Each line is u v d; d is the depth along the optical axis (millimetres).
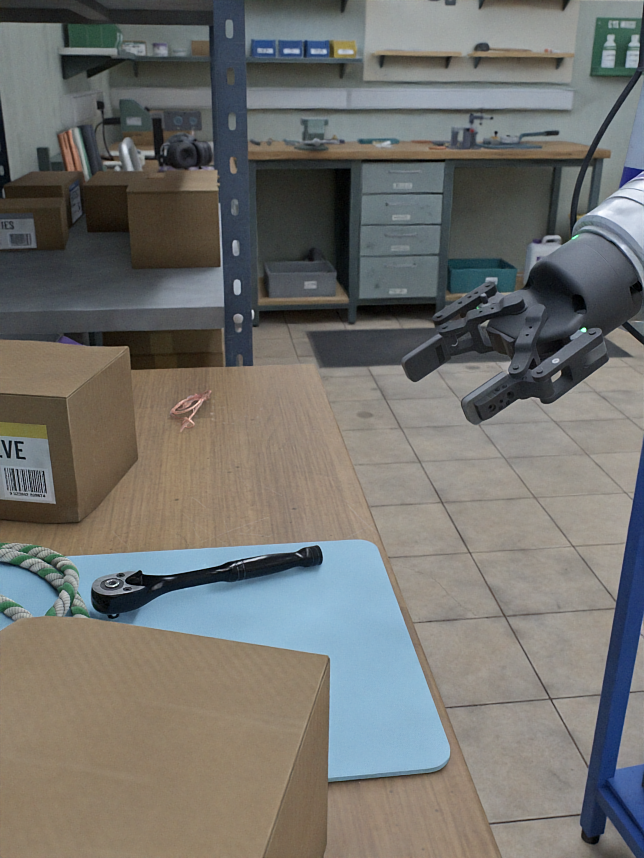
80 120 3073
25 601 597
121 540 684
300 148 4104
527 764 1637
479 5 4476
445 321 674
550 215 4931
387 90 4586
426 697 508
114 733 322
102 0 1553
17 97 2240
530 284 662
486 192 4901
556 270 614
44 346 780
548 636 2011
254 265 4298
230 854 275
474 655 1943
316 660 362
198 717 331
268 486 776
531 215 4986
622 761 1646
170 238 1287
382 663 537
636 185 632
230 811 290
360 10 4453
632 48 4634
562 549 2379
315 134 3982
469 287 4547
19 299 1120
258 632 566
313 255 4700
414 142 4624
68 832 283
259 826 285
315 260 4710
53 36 2818
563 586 2208
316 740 351
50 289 1173
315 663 360
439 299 4491
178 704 337
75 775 304
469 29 4528
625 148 4907
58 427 671
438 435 3122
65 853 276
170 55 4420
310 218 4829
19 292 1156
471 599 2150
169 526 706
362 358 3943
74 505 697
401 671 530
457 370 3807
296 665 359
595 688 1841
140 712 333
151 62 4421
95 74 3560
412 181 4238
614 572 2271
